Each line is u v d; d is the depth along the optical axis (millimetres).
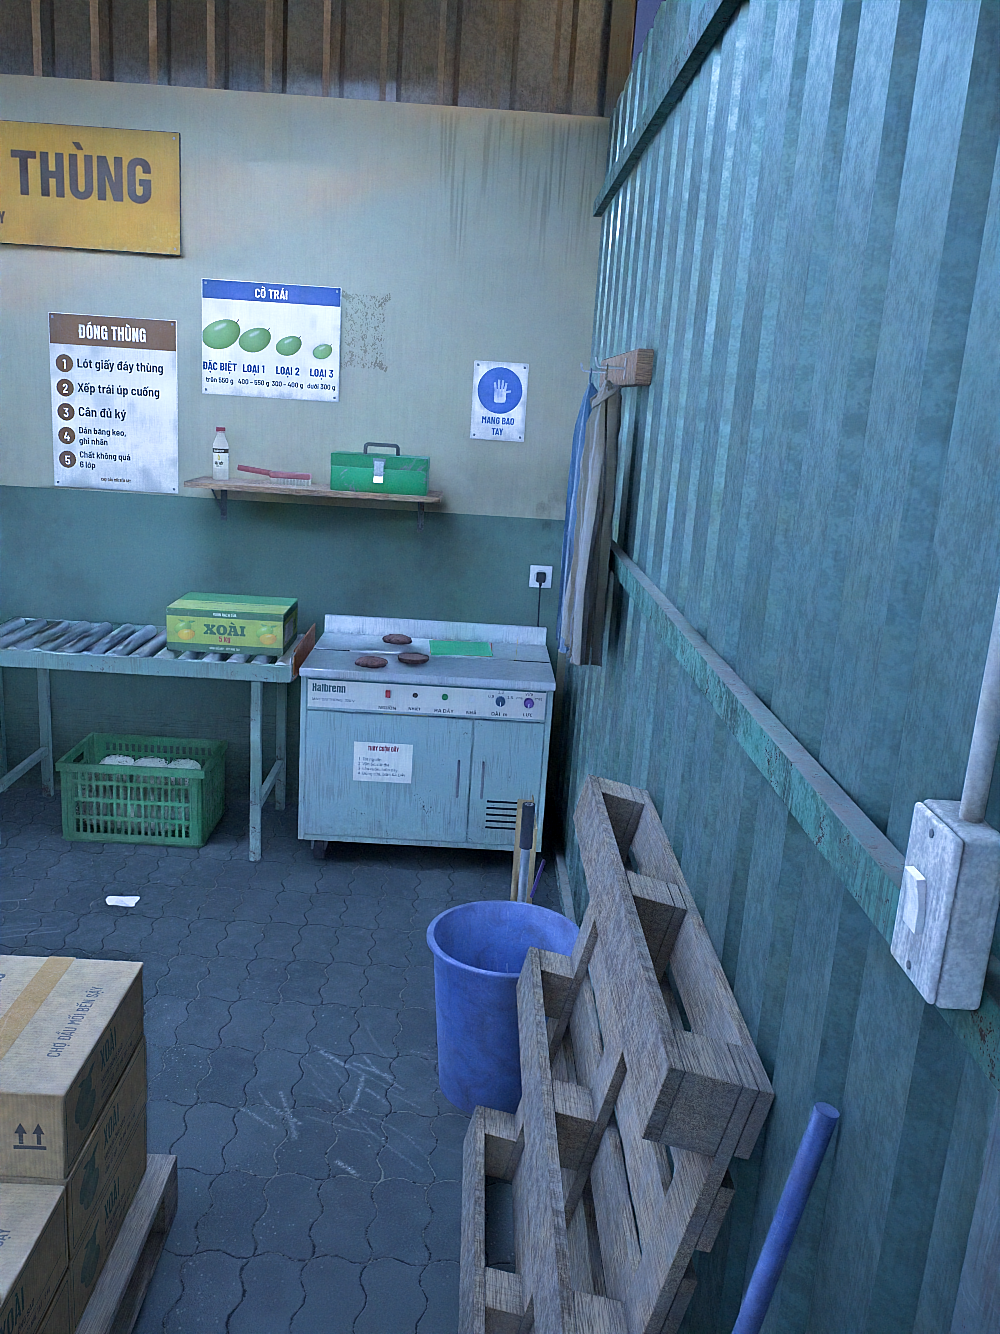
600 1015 2015
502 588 4194
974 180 903
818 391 1245
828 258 1296
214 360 3968
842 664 1112
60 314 3923
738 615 1612
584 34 3767
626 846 2152
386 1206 2253
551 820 4163
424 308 3940
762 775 1384
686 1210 1307
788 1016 1222
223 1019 2876
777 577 1397
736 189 1731
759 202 1575
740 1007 1424
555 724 4333
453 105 3834
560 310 3946
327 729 3701
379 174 3827
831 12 1280
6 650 3649
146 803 3870
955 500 872
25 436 4036
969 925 696
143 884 3610
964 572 848
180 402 4012
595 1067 1949
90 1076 1752
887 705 1016
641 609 2236
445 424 4041
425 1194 2294
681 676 1945
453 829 3796
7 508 4099
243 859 3848
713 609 1720
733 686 1461
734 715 1412
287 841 4024
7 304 3921
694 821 1768
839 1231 1030
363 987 3073
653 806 2129
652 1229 1454
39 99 3757
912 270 988
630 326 2920
